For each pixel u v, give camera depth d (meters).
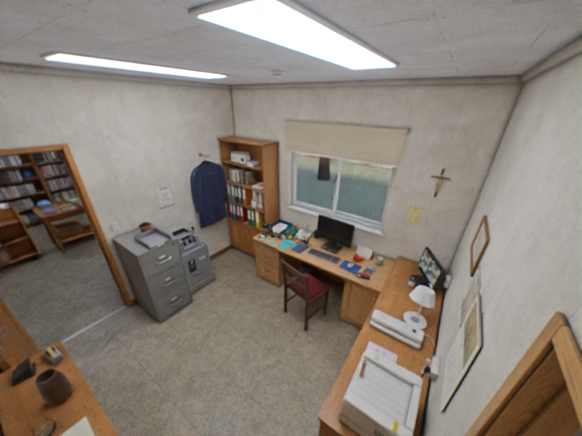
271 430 1.999
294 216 3.742
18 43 1.169
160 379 2.347
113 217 2.723
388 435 1.199
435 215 2.557
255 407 2.148
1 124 1.889
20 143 1.998
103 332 2.808
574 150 0.684
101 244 2.718
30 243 4.035
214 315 3.067
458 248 2.502
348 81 2.539
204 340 2.742
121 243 2.669
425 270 2.487
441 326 1.952
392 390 1.377
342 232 3.056
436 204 2.512
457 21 0.735
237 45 1.107
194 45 1.126
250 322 2.981
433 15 0.692
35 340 2.697
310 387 2.310
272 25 0.766
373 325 1.995
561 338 0.455
